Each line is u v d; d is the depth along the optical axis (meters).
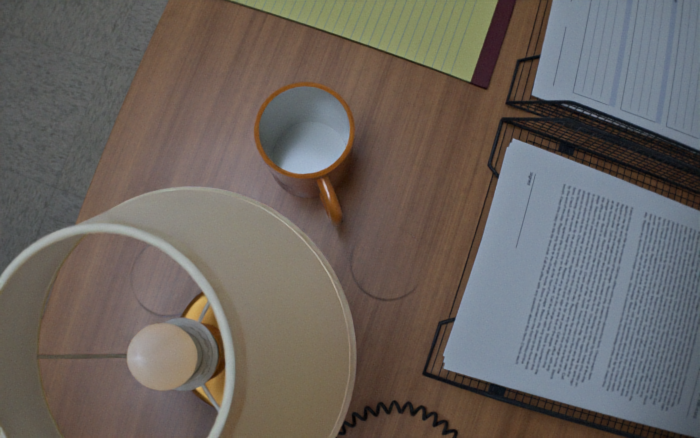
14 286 0.278
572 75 0.642
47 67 1.434
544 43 0.647
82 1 1.462
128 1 1.460
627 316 0.602
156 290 0.615
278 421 0.291
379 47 0.650
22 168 1.394
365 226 0.625
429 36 0.653
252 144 0.638
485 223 0.626
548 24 0.651
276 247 0.344
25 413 0.307
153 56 0.654
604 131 0.619
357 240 0.623
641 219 0.618
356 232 0.624
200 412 0.596
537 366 0.595
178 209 0.315
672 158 0.576
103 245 0.621
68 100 1.420
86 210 0.627
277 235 0.362
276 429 0.292
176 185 0.631
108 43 1.442
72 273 0.617
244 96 0.646
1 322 0.277
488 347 0.598
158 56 0.654
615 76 0.642
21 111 1.416
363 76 0.650
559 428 0.594
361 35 0.652
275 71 0.651
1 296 0.259
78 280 0.616
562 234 0.615
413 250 0.622
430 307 0.613
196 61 0.652
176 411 0.596
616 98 0.638
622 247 0.613
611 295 0.605
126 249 0.621
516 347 0.598
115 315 0.610
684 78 0.643
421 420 0.596
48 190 1.385
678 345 0.597
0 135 1.407
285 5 0.658
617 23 0.652
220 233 0.303
